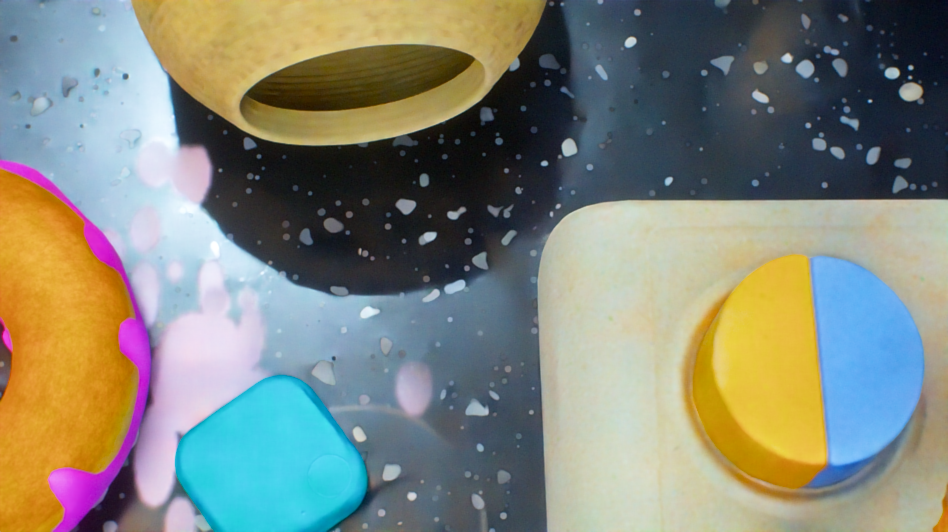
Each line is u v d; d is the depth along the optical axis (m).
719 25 0.576
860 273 0.515
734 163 0.565
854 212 0.546
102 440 0.513
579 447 0.529
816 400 0.505
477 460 0.542
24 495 0.505
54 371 0.510
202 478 0.532
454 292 0.555
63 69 0.571
